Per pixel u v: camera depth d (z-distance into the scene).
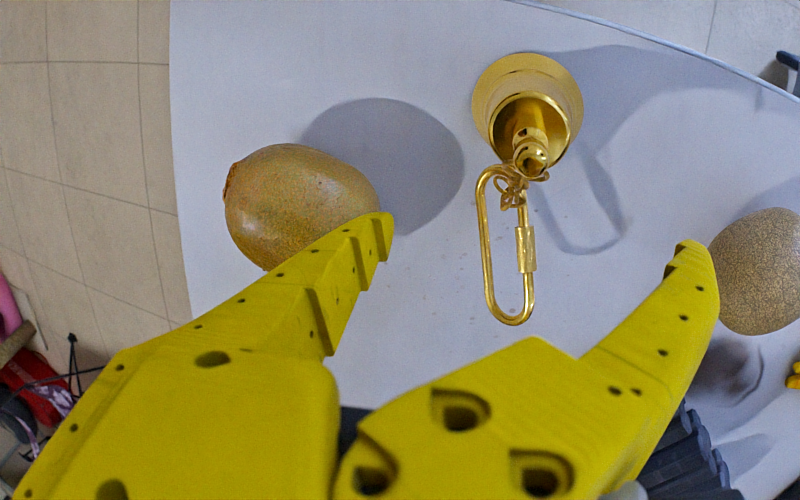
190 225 0.219
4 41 1.270
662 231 0.162
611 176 0.158
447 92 0.160
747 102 0.128
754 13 0.731
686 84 0.134
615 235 0.168
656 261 0.168
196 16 0.166
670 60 0.132
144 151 1.335
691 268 0.076
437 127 0.167
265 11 0.160
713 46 0.808
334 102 0.172
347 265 0.101
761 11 0.720
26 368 2.205
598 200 0.163
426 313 0.208
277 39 0.164
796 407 0.180
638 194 0.158
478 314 0.201
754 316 0.119
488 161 0.168
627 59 0.137
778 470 0.205
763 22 0.732
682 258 0.079
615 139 0.151
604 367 0.058
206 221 0.215
